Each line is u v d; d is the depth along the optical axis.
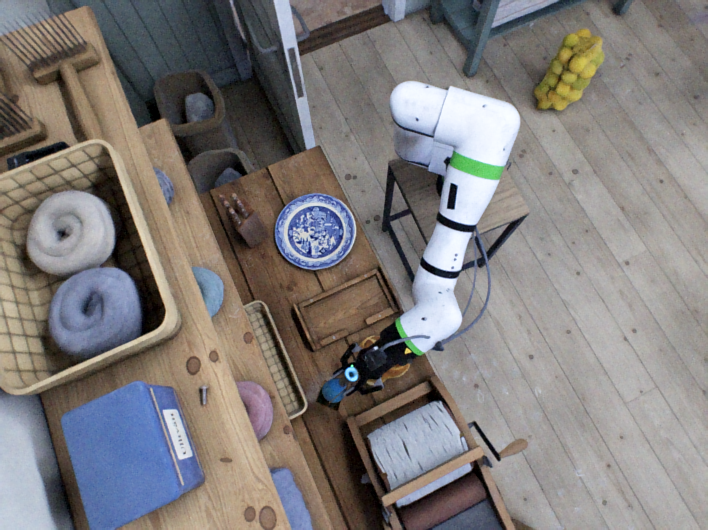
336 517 1.281
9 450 0.536
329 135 2.485
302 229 1.515
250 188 1.563
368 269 1.483
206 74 2.057
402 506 1.208
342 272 1.480
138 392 0.524
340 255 1.471
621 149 2.462
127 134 0.735
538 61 2.621
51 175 0.644
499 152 1.047
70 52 0.750
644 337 2.180
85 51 0.751
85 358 0.633
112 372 0.630
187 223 1.045
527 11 2.412
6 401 0.565
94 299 0.608
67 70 0.739
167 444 0.526
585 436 2.056
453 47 2.648
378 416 1.299
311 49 2.637
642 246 2.308
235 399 0.621
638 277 2.263
